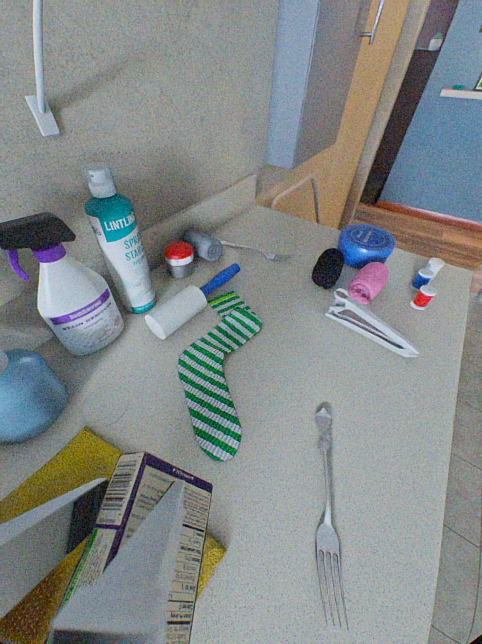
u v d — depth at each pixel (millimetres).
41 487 309
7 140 327
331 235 724
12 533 107
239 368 430
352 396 398
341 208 1960
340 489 316
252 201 832
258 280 585
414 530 291
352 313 519
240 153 710
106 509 152
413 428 367
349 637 240
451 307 535
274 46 645
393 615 249
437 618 851
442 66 2109
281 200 1047
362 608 252
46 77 333
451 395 402
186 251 553
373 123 1640
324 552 275
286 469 329
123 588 72
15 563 105
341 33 686
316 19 633
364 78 1226
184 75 482
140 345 458
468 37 1955
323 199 1498
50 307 361
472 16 1882
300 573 266
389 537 287
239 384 410
